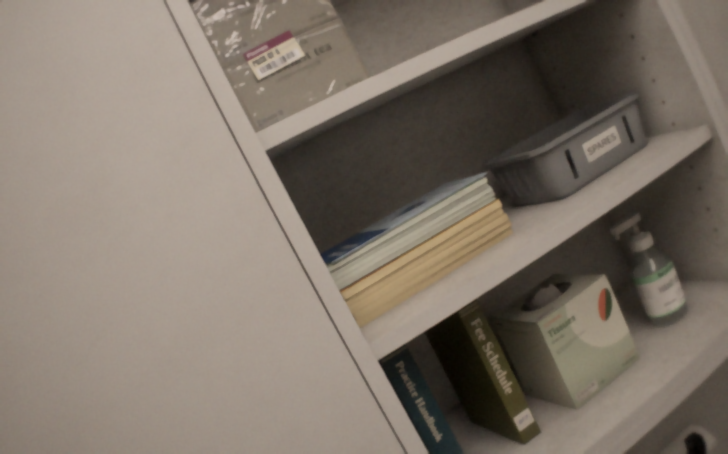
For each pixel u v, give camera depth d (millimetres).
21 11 542
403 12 991
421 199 833
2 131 536
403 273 736
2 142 536
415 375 746
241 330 597
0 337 530
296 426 609
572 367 800
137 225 572
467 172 1013
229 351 593
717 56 1224
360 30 970
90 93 562
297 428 609
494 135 1029
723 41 1234
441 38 1008
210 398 586
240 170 602
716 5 1236
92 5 563
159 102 581
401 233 739
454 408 988
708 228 882
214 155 595
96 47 564
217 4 681
